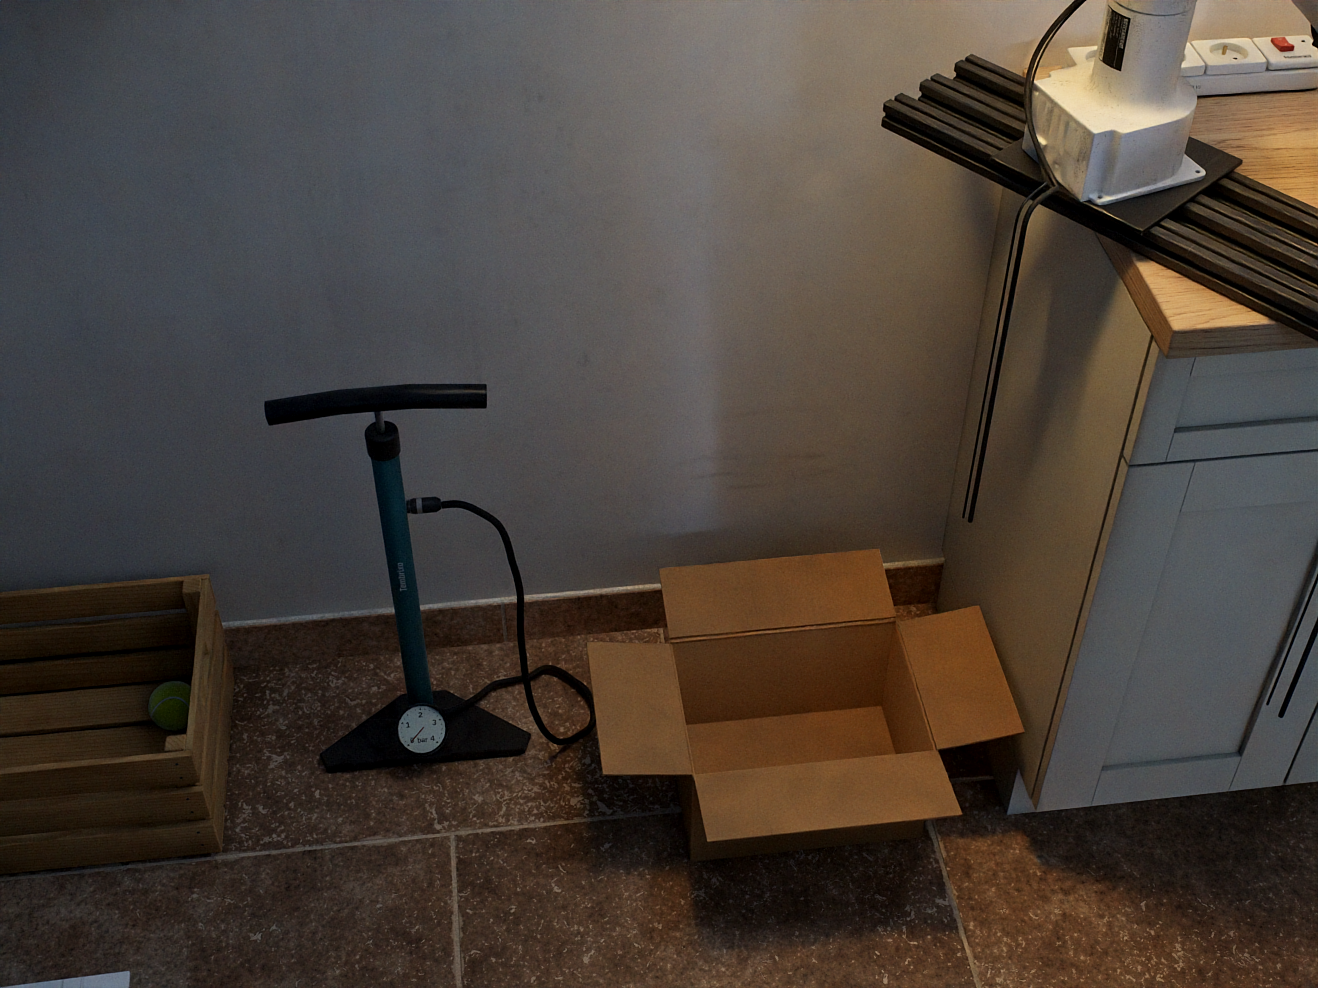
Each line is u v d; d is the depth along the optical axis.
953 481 2.276
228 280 1.906
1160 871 2.095
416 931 2.026
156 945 2.009
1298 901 2.064
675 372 2.085
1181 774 2.022
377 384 2.037
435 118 1.799
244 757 2.217
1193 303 1.532
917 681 2.093
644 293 1.995
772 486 2.242
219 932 2.023
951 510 2.298
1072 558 1.824
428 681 2.154
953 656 2.111
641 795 2.176
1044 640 1.944
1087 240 1.698
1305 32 1.866
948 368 2.139
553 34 1.750
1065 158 1.591
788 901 2.061
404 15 1.714
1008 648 2.088
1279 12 1.844
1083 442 1.759
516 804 2.165
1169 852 2.116
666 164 1.876
